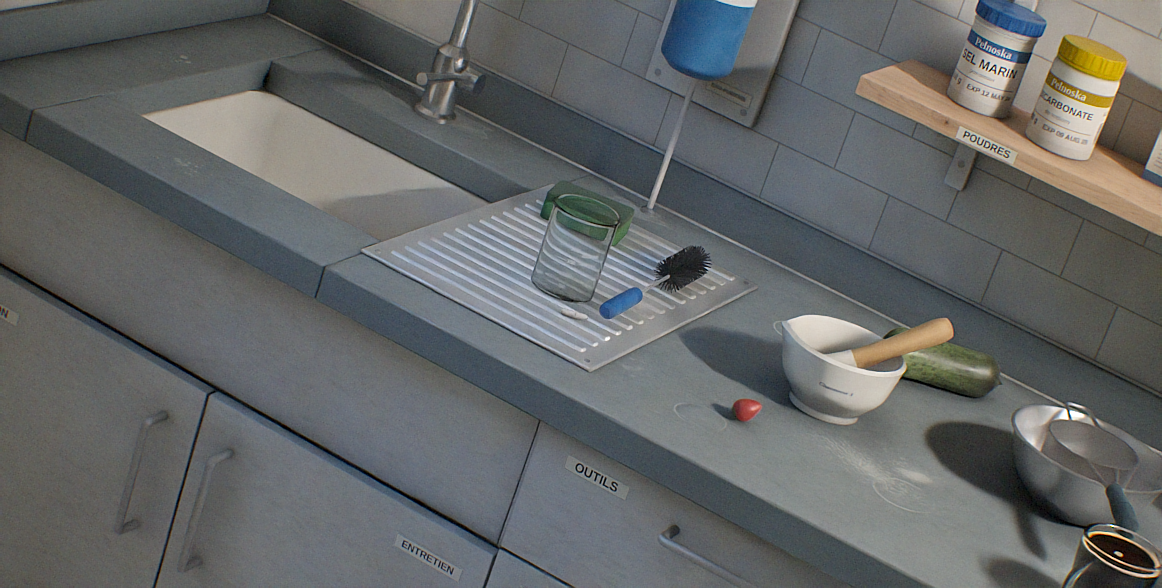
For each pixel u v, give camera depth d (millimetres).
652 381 2490
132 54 2888
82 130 2618
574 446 2433
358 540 2575
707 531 2384
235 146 3050
